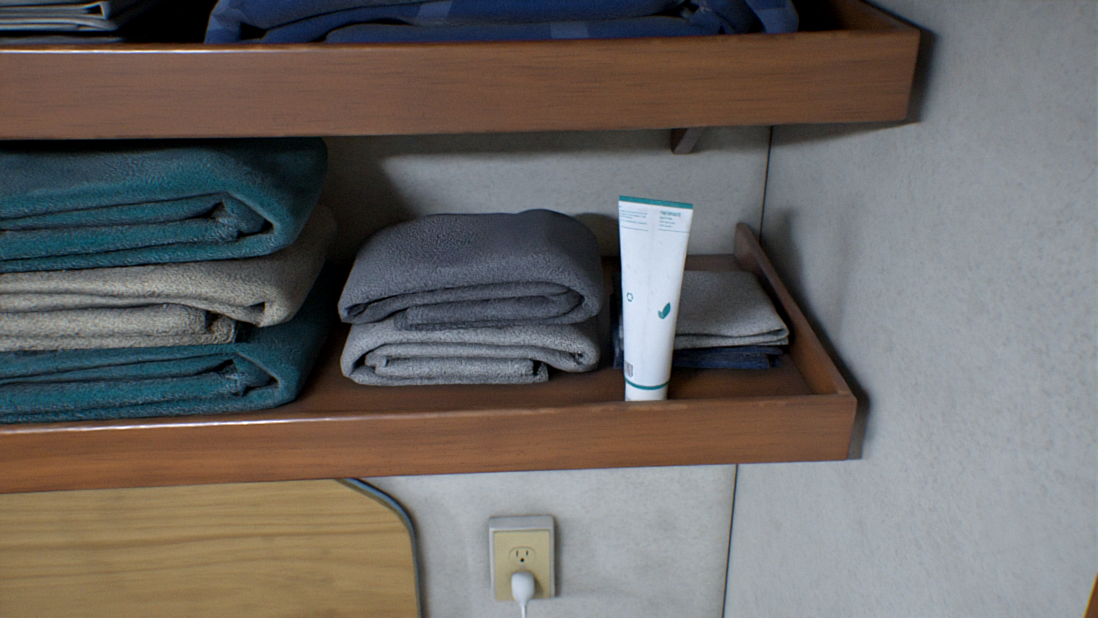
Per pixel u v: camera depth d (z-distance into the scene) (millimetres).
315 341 872
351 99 627
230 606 1260
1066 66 506
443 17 665
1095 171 484
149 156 784
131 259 753
